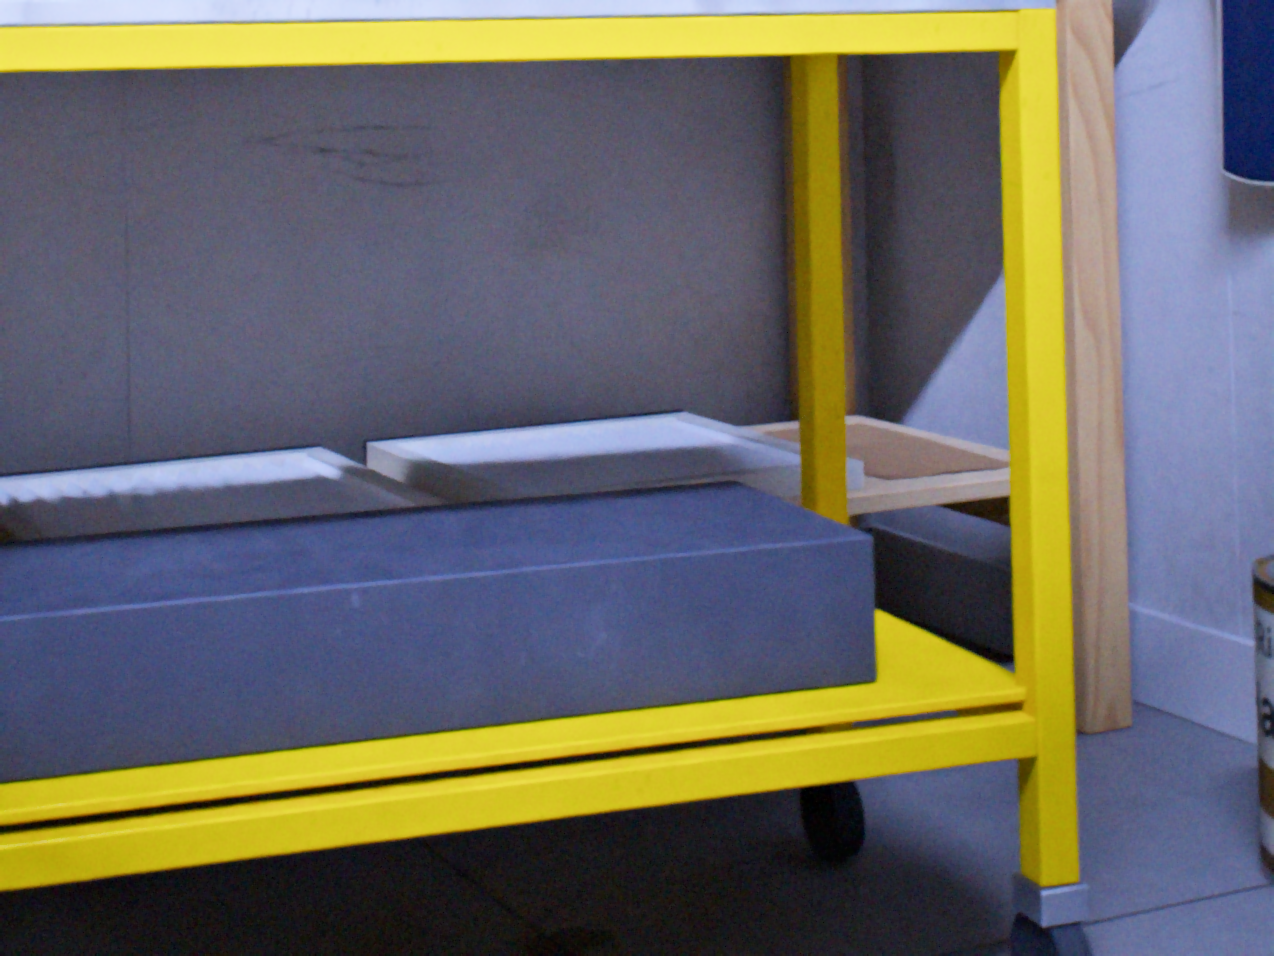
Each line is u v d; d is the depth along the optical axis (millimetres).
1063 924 1544
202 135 2389
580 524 1642
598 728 1490
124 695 1423
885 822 1951
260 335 2409
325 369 2438
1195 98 2221
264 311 2412
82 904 1800
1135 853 1866
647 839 1920
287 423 2418
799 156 1881
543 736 1475
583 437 2373
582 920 1744
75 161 2333
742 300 2653
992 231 2509
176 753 1432
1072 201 2196
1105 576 2198
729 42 1494
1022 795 1568
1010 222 1573
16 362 2302
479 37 1441
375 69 2472
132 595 1453
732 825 1950
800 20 1510
